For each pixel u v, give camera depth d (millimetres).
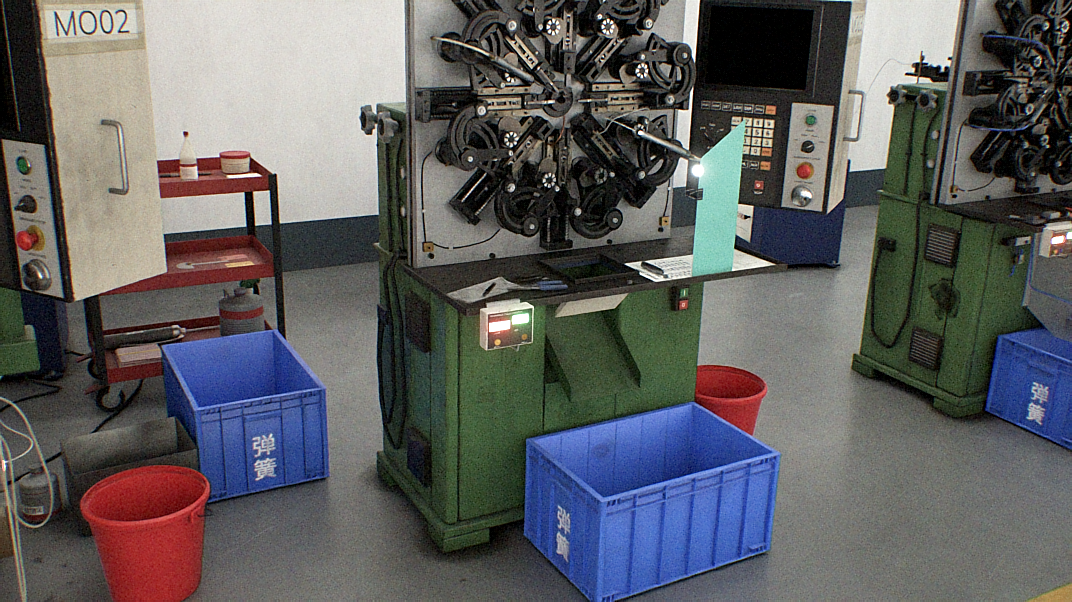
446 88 2693
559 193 2922
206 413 3018
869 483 3352
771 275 5649
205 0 4864
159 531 2502
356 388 3979
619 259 2954
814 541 2997
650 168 2971
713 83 3035
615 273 2946
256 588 2692
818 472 3416
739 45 2971
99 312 3540
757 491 2846
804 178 2967
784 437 3668
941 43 7350
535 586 2738
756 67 2966
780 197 3044
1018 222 3499
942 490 3320
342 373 4121
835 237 5804
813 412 3886
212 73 4975
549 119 2885
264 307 4878
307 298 5027
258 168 3921
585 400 2814
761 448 2878
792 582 2791
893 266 4069
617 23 2864
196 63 4926
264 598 2651
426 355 2843
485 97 2722
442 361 2740
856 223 6909
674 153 2893
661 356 3081
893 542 3005
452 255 2860
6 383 3928
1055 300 3798
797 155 2985
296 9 5082
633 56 2855
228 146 5113
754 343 4597
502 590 2716
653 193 3074
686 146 6504
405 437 3088
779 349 4532
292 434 3179
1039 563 2919
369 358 4286
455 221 2833
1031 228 3456
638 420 3043
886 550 2962
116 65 2050
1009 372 3826
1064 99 3878
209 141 5061
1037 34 3776
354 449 3479
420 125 2701
